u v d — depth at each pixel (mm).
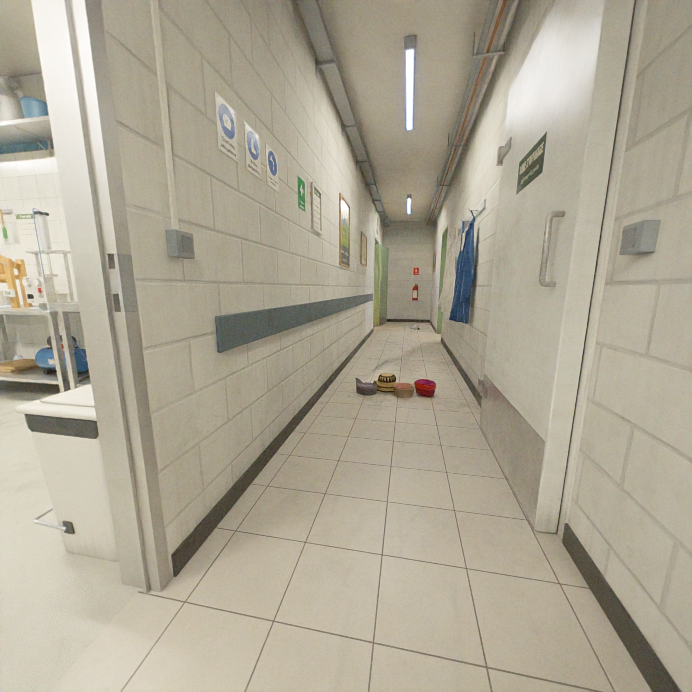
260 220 1597
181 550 1094
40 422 1036
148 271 923
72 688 775
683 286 740
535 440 1292
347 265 3842
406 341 5836
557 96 1218
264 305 1678
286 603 986
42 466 1087
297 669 816
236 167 1361
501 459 1722
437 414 2466
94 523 1102
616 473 945
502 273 1845
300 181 2132
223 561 1136
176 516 1078
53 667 818
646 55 889
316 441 2026
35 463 1763
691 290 719
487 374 2093
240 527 1298
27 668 816
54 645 868
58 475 1082
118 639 884
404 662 832
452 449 1931
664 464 774
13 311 2434
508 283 1727
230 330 1328
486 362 2131
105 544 1116
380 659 838
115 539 1015
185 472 1115
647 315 847
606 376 1010
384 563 1130
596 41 967
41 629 909
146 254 914
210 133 1179
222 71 1237
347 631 906
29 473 1668
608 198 1016
